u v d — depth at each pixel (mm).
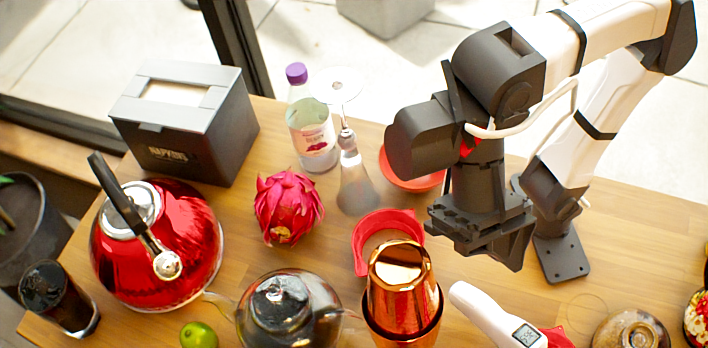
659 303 773
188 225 841
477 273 847
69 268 936
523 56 543
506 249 643
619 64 641
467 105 555
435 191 940
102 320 871
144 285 811
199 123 876
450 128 543
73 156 2124
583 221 872
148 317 866
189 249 833
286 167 1005
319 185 975
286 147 1031
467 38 536
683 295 772
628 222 859
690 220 843
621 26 535
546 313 795
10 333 2032
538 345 666
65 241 1963
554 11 537
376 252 596
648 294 784
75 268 934
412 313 594
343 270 878
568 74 549
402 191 948
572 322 780
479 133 520
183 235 831
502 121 525
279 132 1054
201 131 866
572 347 724
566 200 748
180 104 924
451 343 790
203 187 1002
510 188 926
